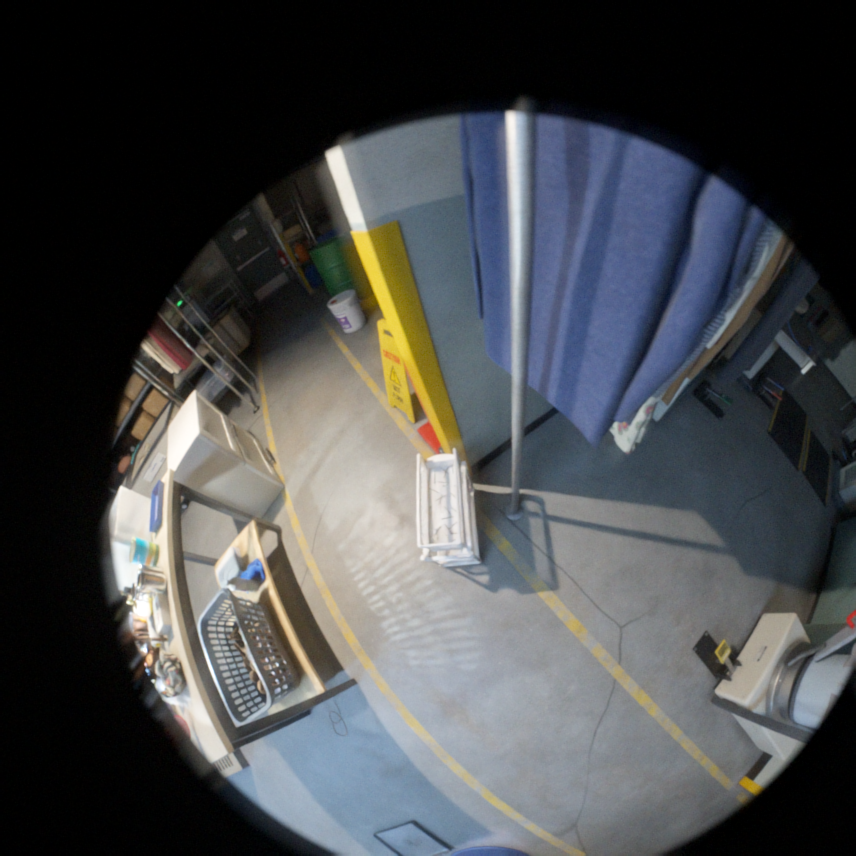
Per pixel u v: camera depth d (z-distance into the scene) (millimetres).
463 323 617
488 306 468
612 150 94
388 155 160
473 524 1272
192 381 1828
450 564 1227
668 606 1126
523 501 1354
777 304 452
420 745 930
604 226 179
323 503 1401
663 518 1287
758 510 1261
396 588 1224
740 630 1024
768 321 532
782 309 465
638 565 1211
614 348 313
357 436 1554
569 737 929
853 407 1698
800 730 306
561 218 225
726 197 65
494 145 147
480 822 731
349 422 1602
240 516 1020
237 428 1324
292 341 2149
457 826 715
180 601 425
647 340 262
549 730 951
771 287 1152
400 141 142
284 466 1519
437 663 1093
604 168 120
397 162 180
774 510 1251
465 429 1043
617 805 722
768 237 94
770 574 1109
